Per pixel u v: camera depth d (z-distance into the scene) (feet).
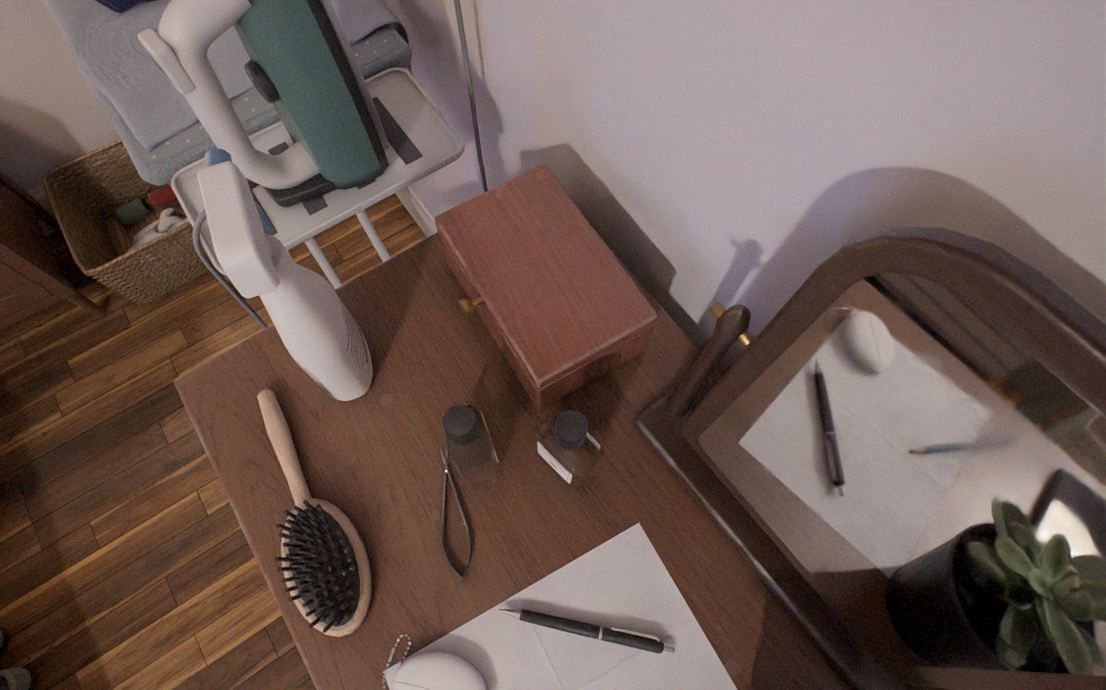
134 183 5.438
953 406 0.847
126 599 4.240
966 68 0.854
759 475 1.382
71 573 4.315
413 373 1.836
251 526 1.660
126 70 2.316
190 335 5.064
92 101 4.879
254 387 1.825
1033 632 0.944
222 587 4.263
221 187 1.183
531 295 1.642
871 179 1.092
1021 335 0.718
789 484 1.298
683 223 1.717
